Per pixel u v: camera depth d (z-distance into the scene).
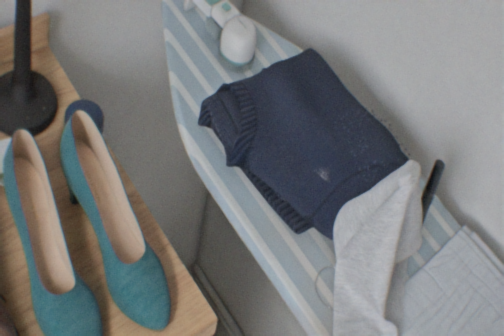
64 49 1.434
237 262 2.002
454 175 1.362
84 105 1.214
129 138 1.701
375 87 1.461
